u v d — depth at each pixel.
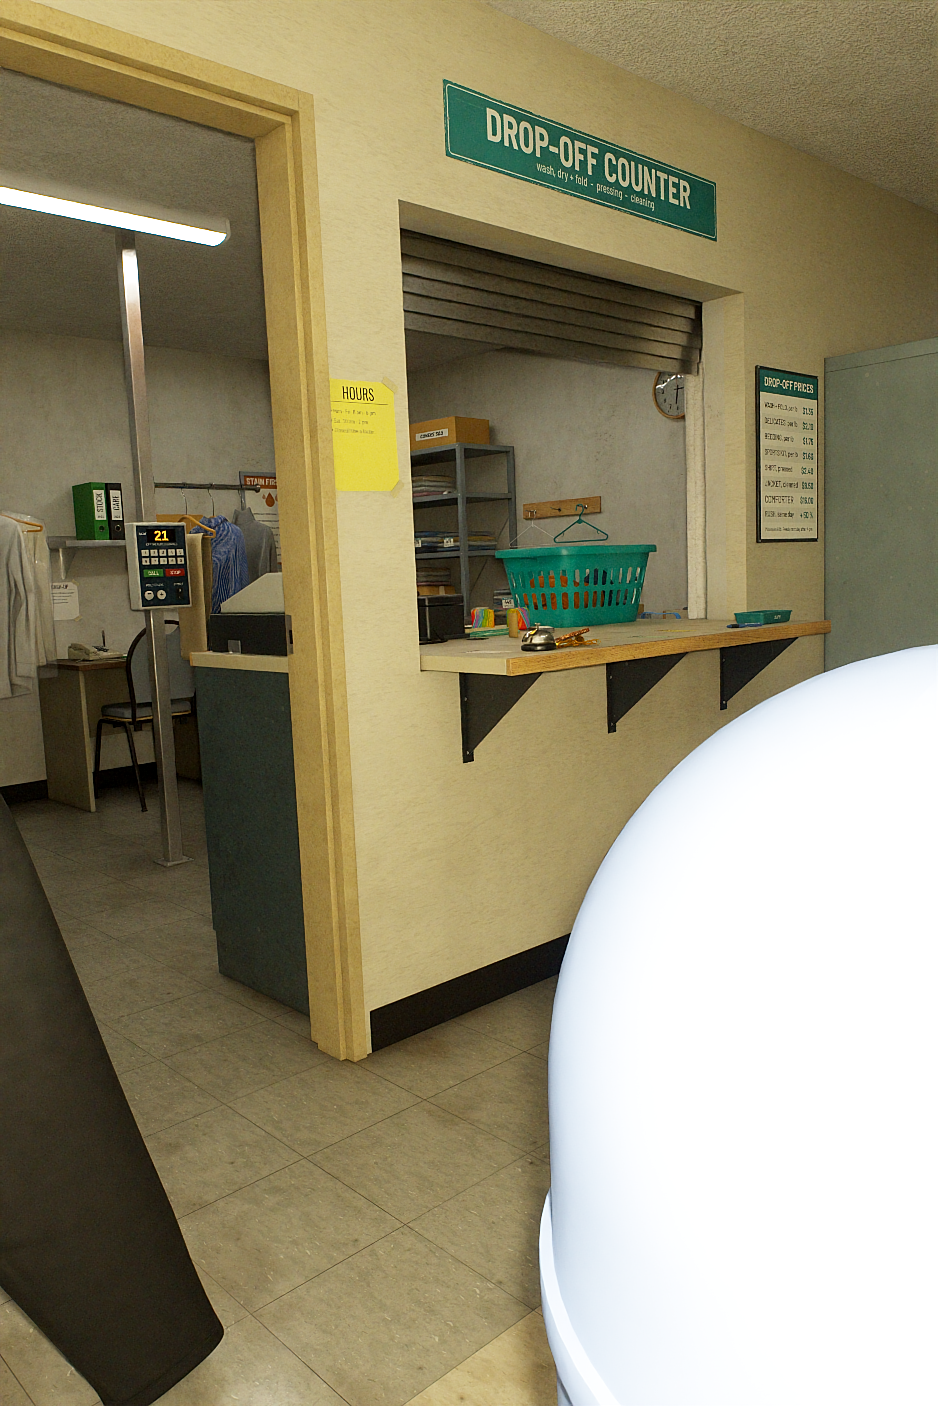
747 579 3.424
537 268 2.920
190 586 4.198
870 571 3.625
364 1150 2.048
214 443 6.210
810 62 2.863
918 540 3.492
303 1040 2.549
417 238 2.627
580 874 2.945
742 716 0.545
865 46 2.786
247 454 6.364
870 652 3.658
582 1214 0.472
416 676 2.491
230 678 2.778
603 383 5.814
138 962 3.126
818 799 0.427
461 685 2.586
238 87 2.068
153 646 4.115
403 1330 1.555
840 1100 0.363
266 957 2.808
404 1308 1.602
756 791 0.454
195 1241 1.786
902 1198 0.346
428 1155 2.021
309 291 2.210
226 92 2.068
